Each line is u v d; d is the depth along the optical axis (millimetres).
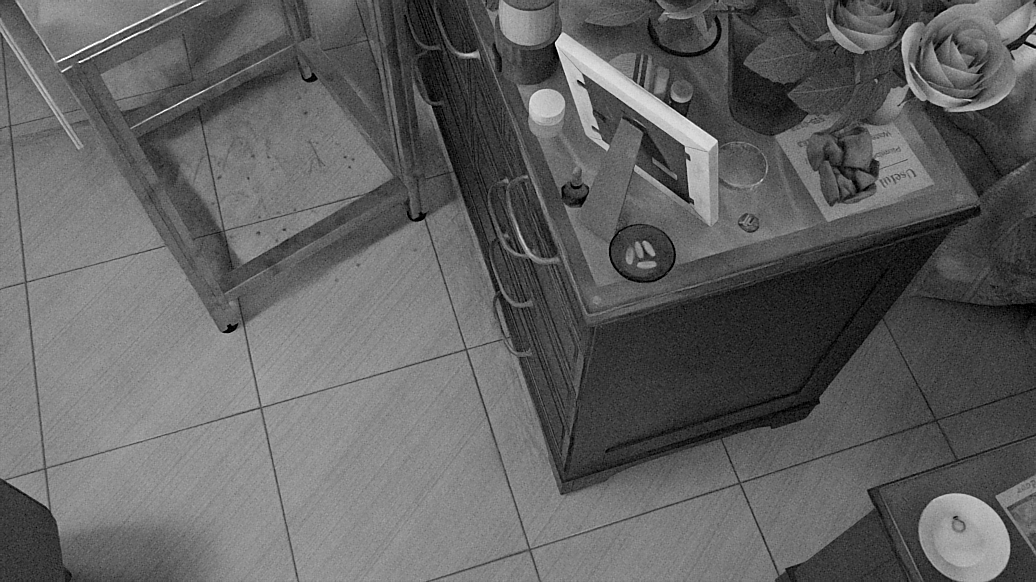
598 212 1127
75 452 1836
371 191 1931
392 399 1887
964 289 1785
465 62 1570
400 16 1531
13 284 1992
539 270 1425
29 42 2273
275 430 1858
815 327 1435
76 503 1793
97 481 1811
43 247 2031
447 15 1620
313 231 1890
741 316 1300
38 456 1832
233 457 1833
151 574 1738
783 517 1789
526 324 1674
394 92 1670
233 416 1869
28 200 2081
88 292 1985
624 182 1072
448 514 1789
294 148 2143
